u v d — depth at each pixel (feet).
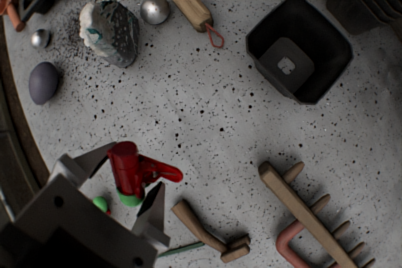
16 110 4.766
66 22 1.057
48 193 0.291
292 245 0.910
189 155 0.968
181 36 0.939
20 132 4.786
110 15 0.709
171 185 0.993
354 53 0.798
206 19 0.797
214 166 0.952
